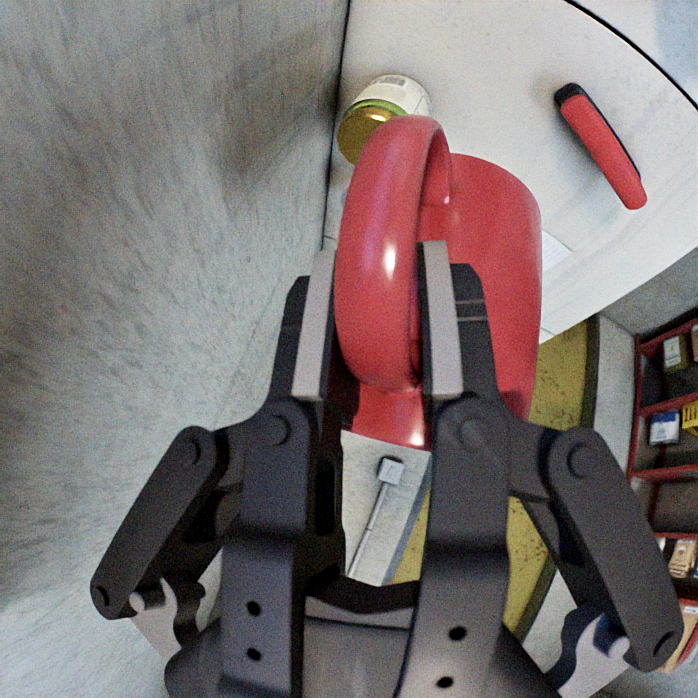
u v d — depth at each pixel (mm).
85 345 129
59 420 118
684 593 502
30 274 82
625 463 1312
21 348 86
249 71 153
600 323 1581
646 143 187
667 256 285
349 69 277
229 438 61
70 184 84
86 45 50
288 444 53
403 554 1184
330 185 474
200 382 302
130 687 208
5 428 80
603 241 340
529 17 145
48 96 51
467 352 58
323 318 64
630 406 1430
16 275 74
